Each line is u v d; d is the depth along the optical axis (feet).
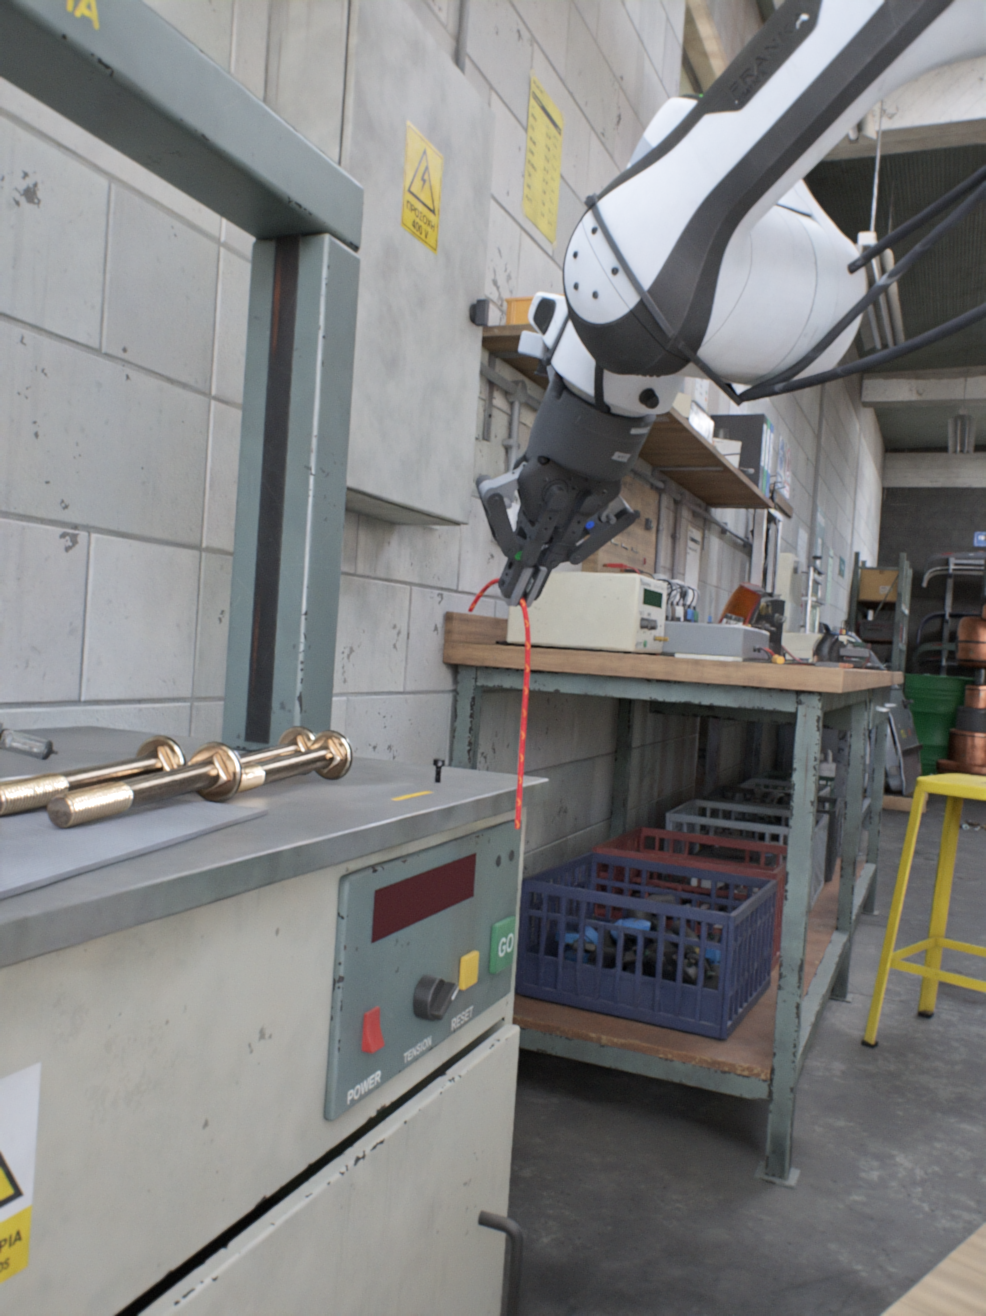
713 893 7.972
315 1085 2.279
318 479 3.414
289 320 3.420
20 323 3.734
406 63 5.095
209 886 1.791
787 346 1.921
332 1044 2.305
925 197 20.093
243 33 4.712
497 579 2.777
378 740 6.264
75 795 1.958
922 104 15.697
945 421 37.721
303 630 3.406
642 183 1.739
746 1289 5.144
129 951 1.721
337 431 3.497
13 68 2.507
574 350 2.259
